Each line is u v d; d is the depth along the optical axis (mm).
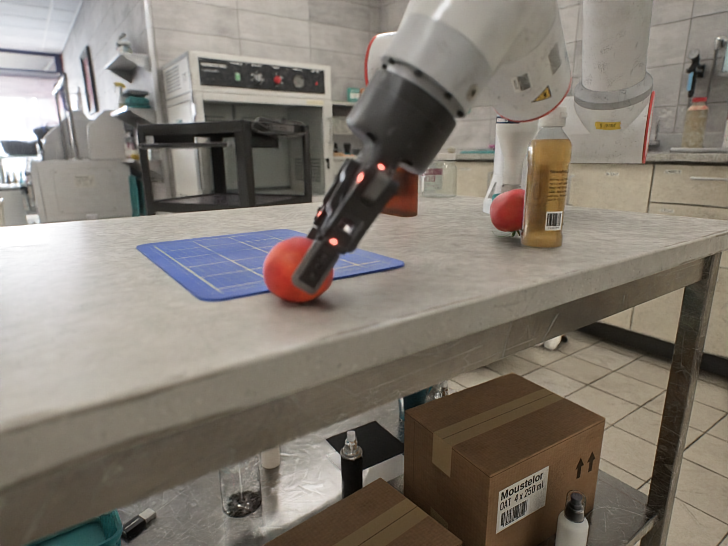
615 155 789
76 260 538
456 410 890
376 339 331
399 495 756
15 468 217
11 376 258
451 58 322
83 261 533
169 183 3406
